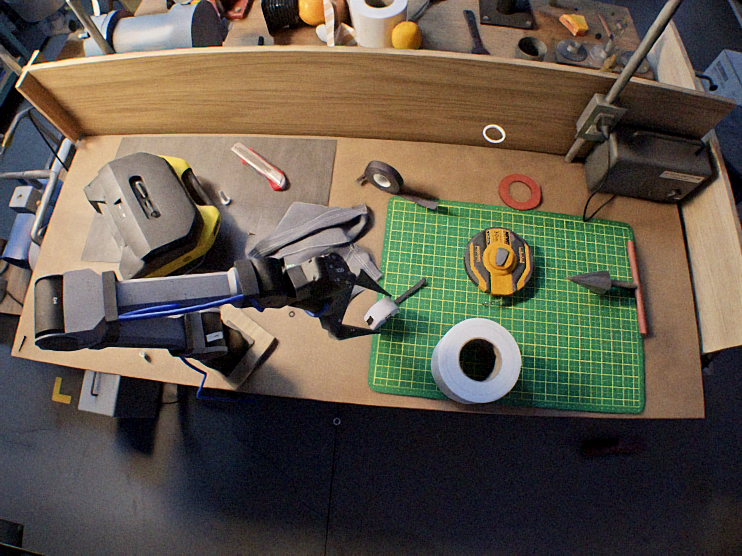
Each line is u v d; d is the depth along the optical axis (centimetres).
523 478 151.5
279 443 157.2
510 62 72.9
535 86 77.7
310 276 56.2
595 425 156.9
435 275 88.0
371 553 144.0
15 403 161.3
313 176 96.2
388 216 92.5
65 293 43.4
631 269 86.7
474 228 91.3
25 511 146.4
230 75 81.5
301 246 87.9
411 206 93.2
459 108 86.8
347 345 84.0
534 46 100.1
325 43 106.5
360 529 146.9
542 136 92.4
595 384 80.2
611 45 97.7
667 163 79.8
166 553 143.3
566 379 80.7
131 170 81.5
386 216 92.5
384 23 97.4
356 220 91.8
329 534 146.4
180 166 89.3
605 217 92.3
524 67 73.4
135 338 56.5
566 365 81.6
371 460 154.9
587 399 79.3
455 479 152.1
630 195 92.9
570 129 88.6
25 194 101.0
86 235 92.9
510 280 84.9
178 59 77.0
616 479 149.8
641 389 79.6
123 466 153.9
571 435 156.0
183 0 115.5
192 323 66.8
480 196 94.2
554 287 86.8
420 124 93.3
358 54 74.6
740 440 151.8
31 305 87.5
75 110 92.2
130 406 140.2
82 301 43.8
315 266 56.1
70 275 44.3
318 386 81.5
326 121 94.9
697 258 87.4
